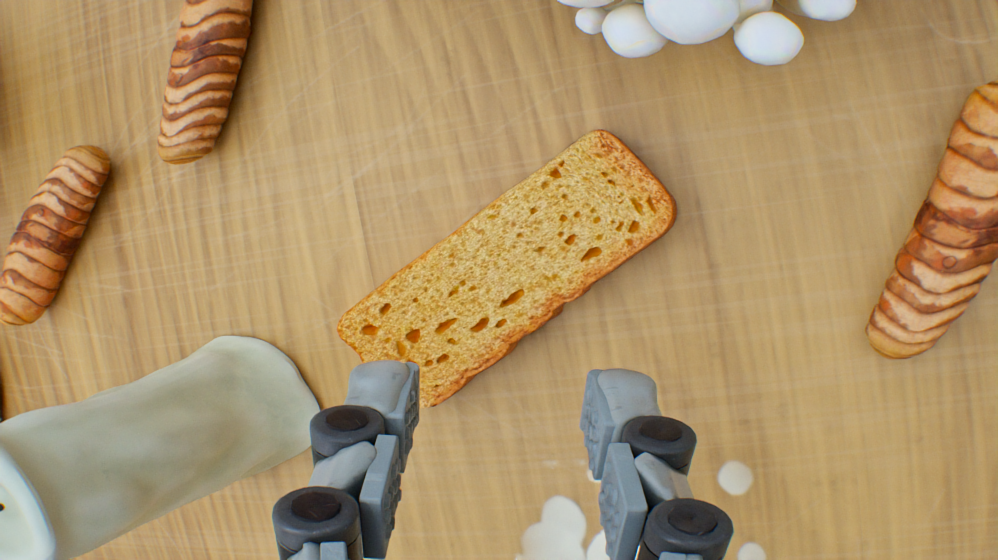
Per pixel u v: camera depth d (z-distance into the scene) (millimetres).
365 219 249
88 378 291
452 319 230
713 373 223
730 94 213
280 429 247
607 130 224
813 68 206
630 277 227
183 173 268
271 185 258
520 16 228
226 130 261
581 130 227
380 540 125
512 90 231
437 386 234
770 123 211
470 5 232
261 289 263
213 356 246
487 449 246
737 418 222
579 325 233
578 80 225
